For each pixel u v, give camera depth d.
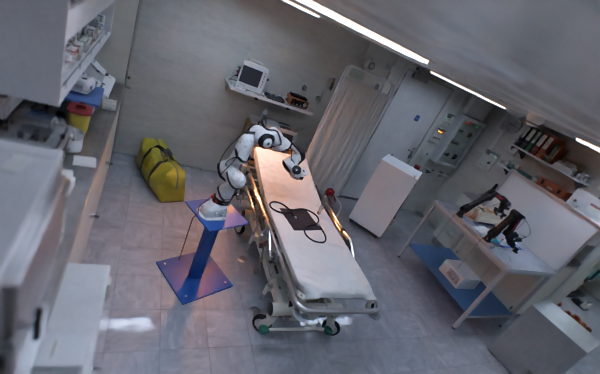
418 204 5.831
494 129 5.049
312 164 3.961
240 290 2.740
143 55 3.280
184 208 3.352
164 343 2.115
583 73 0.403
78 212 1.460
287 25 3.544
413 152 5.114
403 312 3.361
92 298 1.289
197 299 2.496
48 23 1.264
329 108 3.600
